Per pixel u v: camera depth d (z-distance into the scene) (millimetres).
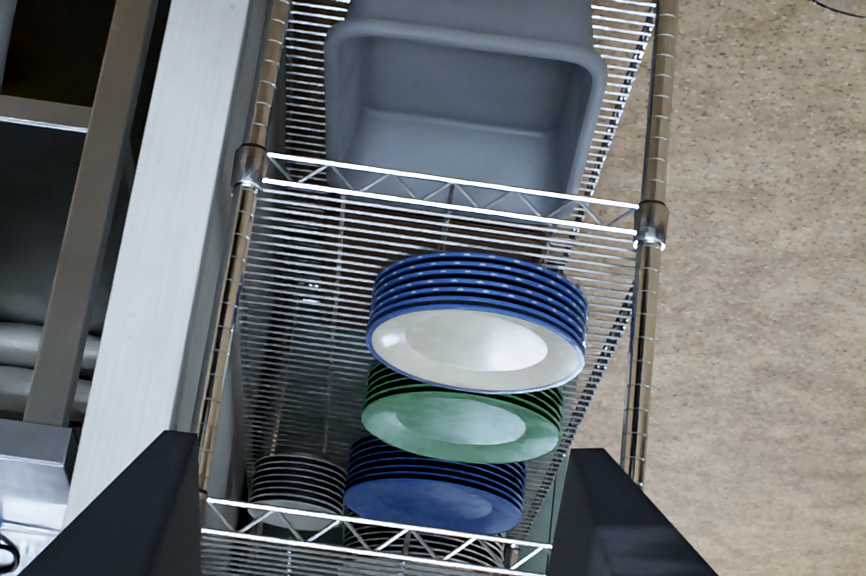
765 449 3931
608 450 4060
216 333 1739
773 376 3543
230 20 1855
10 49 2399
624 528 75
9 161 1897
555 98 2338
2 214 2023
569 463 80
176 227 1757
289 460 2575
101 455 1659
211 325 1746
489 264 1855
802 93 2563
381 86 2363
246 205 1797
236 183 1808
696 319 3334
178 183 1776
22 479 1708
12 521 1854
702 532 4544
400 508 2513
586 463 79
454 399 2144
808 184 2807
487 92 2345
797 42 2444
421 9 2039
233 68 1833
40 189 1951
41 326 2321
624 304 2047
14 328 2311
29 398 1694
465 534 1672
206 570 1790
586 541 77
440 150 2412
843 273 3082
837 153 2708
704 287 3202
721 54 2495
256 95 1849
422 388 2133
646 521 75
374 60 2305
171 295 1728
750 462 4020
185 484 77
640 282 1797
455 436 2266
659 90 1886
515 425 2202
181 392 1745
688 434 3902
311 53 2624
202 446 1692
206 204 1769
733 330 3360
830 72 2504
